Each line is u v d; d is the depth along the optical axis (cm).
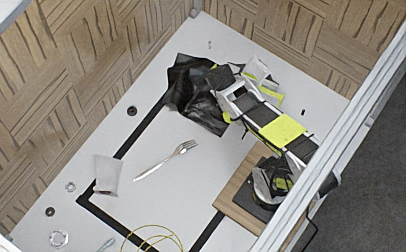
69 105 149.3
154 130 171.4
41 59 126.6
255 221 160.6
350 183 241.3
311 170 55.5
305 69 176.0
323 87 176.1
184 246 159.6
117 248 159.4
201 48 180.8
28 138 140.7
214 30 183.0
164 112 173.4
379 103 162.6
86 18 133.0
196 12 183.2
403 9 132.1
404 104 253.6
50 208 162.5
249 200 161.1
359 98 58.1
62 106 146.4
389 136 248.5
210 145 169.8
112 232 161.0
